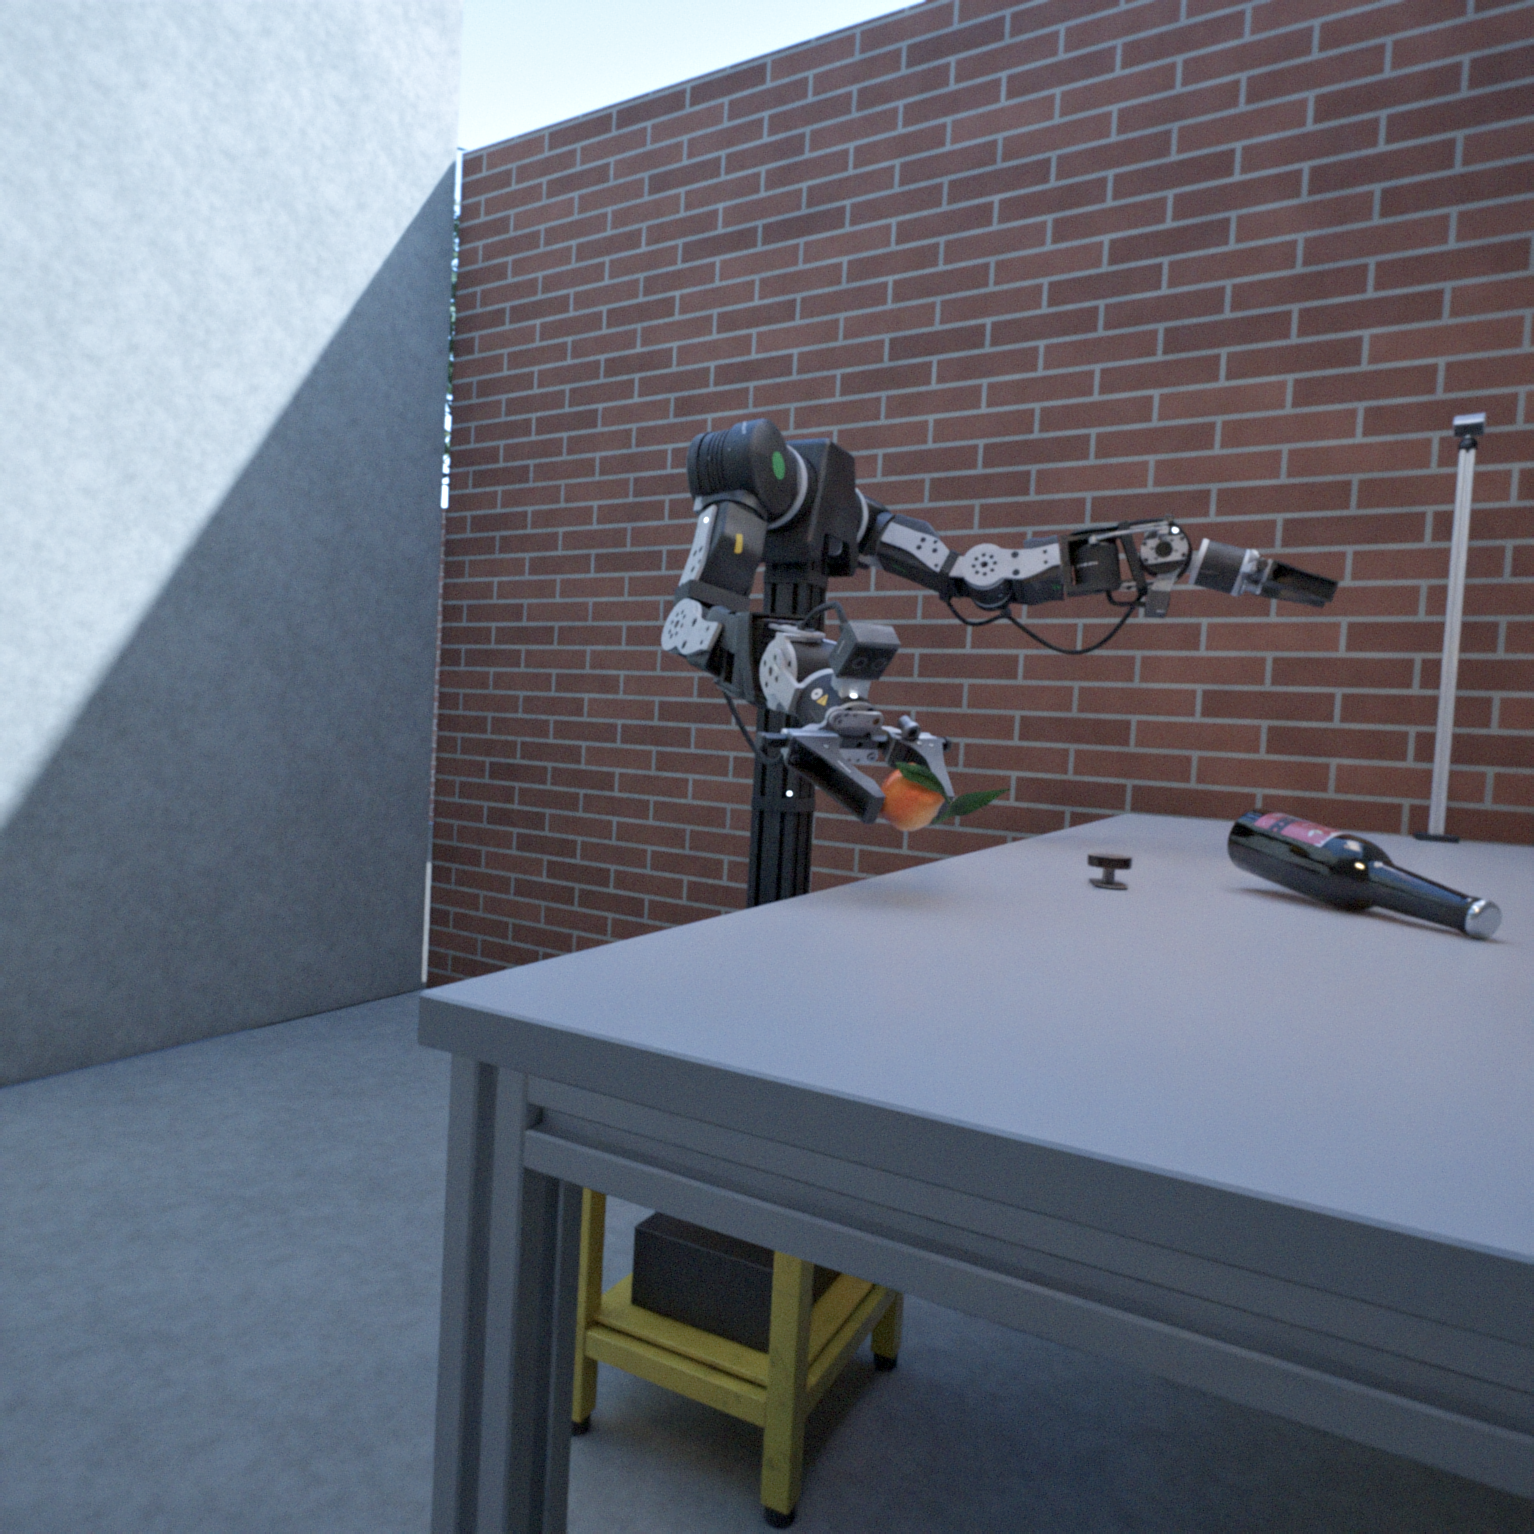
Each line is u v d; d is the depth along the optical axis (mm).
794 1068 367
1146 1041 426
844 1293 1343
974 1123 324
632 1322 1252
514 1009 421
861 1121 341
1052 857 1112
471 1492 452
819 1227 360
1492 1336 259
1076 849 1215
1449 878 1124
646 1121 395
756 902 1317
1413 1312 266
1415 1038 454
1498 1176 304
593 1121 408
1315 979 565
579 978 477
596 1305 1269
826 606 852
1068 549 1304
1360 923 772
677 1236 1265
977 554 1324
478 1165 442
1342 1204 279
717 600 1095
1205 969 575
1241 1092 368
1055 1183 310
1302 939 689
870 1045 399
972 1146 323
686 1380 1186
